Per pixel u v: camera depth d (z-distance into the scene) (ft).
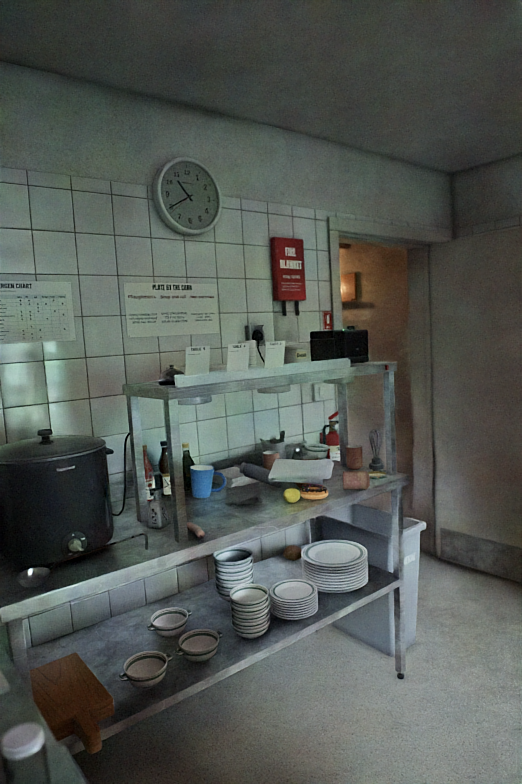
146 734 6.596
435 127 8.333
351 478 6.471
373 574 7.407
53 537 4.681
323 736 6.407
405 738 6.286
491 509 10.193
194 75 6.267
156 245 6.886
